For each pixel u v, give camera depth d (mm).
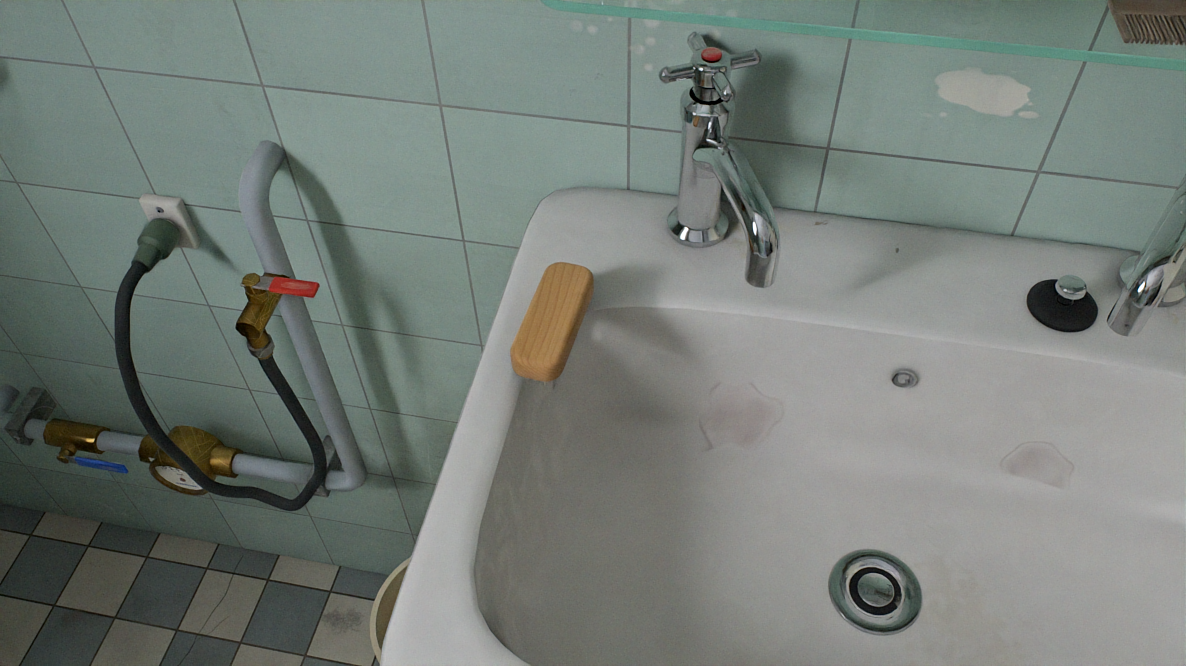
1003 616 712
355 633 1447
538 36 715
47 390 1273
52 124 888
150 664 1424
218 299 1043
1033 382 712
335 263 959
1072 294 689
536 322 671
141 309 1087
